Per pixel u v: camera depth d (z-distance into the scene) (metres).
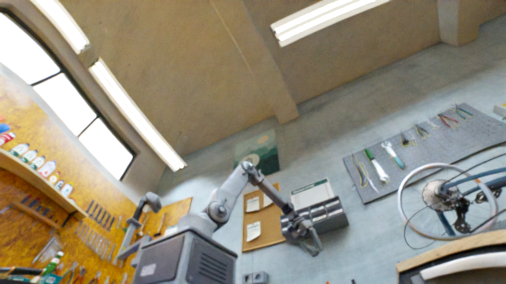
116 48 2.240
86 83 2.289
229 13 1.861
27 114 1.524
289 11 2.095
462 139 1.205
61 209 1.528
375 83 2.230
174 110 2.716
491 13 1.986
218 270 0.437
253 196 1.852
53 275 0.893
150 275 0.401
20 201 1.291
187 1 2.015
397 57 2.327
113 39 2.177
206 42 2.266
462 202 0.693
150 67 2.396
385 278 0.919
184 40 2.244
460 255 0.481
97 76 1.922
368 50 2.301
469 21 1.795
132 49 2.263
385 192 1.279
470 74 1.579
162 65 2.390
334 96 2.431
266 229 1.531
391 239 1.056
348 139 1.827
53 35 1.984
